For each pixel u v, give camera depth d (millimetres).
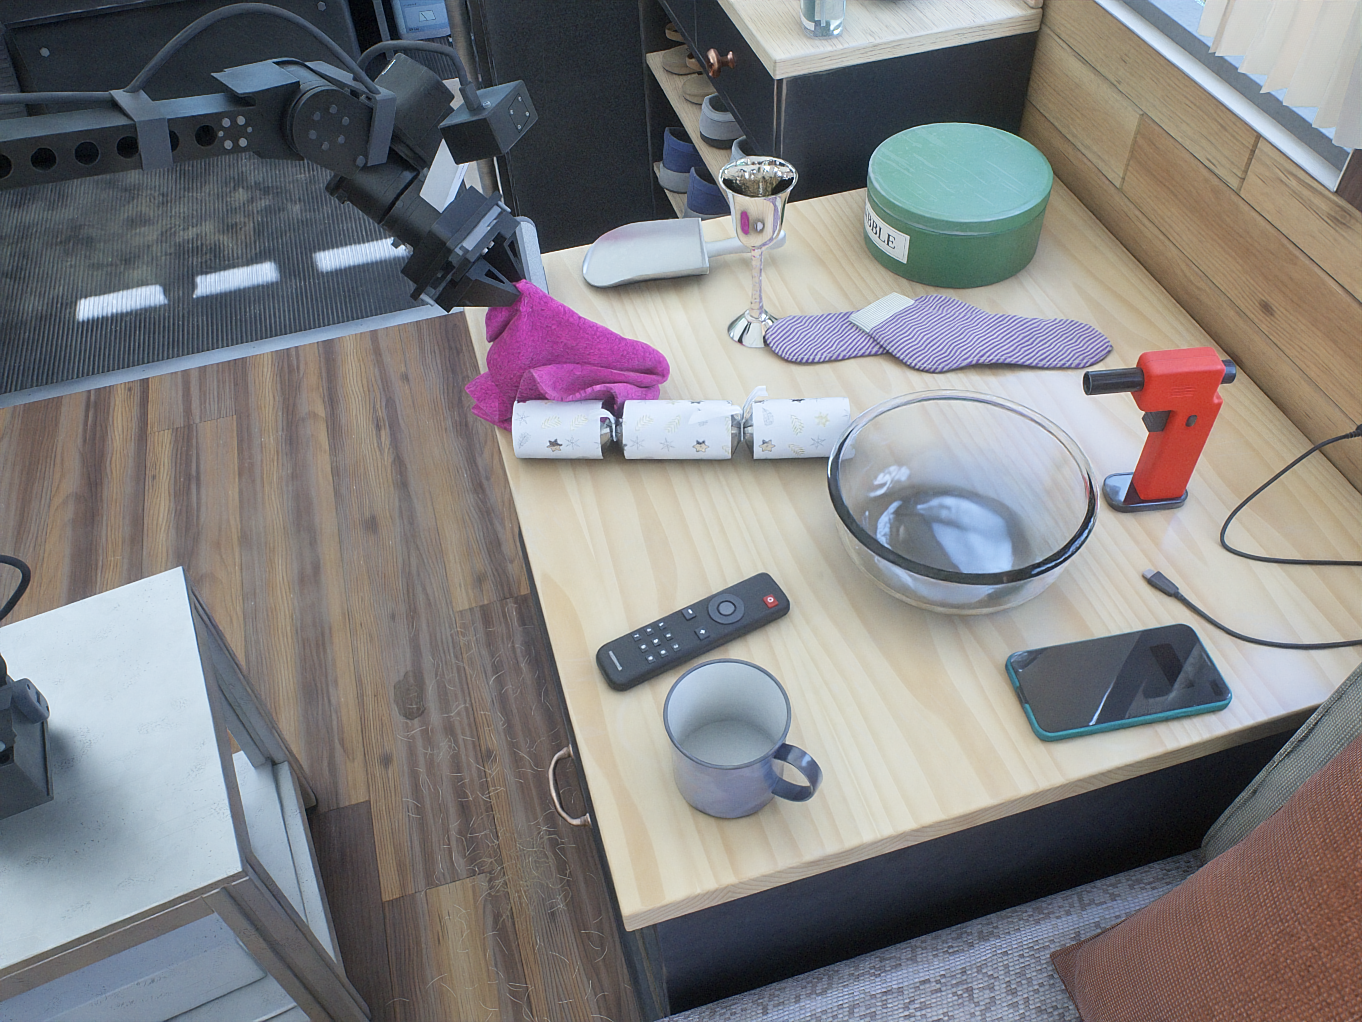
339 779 1494
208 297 2210
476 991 1304
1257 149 988
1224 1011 650
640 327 1151
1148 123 1124
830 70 1229
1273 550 926
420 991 1307
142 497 1855
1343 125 847
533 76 1873
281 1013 1161
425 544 1761
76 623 1093
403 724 1546
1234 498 965
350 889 1392
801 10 1222
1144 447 941
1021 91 1320
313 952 1078
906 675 861
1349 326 935
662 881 761
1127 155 1169
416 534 1776
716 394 1080
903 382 1080
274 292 2212
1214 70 1045
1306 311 978
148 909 901
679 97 1747
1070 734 814
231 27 2443
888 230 1164
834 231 1248
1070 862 935
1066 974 835
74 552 1781
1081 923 875
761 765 740
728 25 1361
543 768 1492
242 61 2493
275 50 2498
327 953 1147
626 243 1216
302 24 797
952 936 886
